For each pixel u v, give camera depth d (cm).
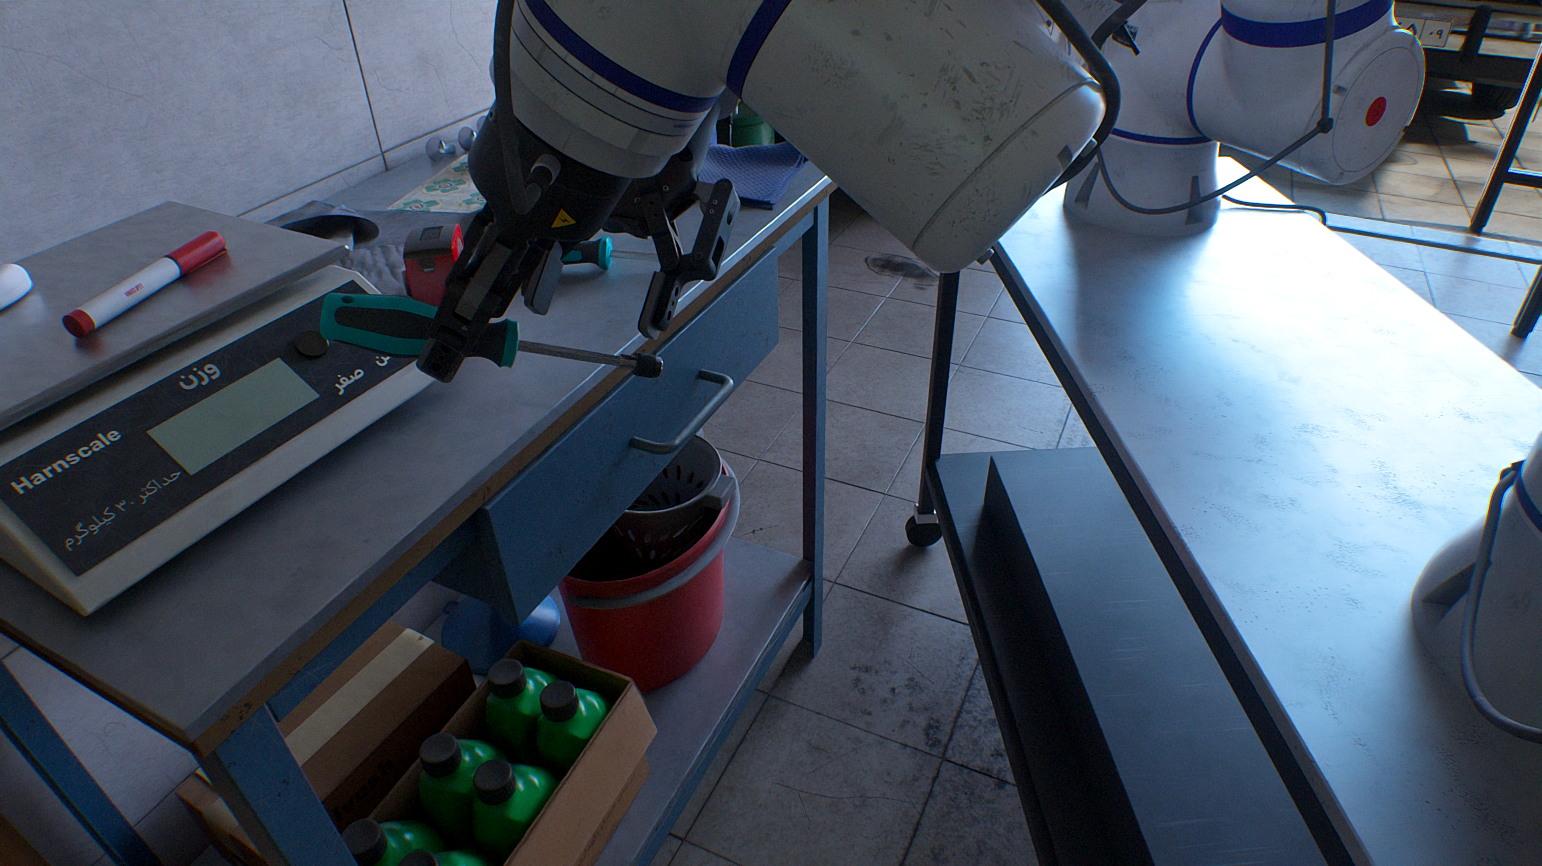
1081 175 115.4
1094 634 114.9
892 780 134.0
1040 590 123.6
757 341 96.6
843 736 140.7
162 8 81.2
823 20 32.6
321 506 57.0
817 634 151.9
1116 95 34.8
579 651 125.3
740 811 130.5
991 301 258.1
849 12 32.4
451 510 58.0
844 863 123.6
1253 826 92.4
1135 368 85.7
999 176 33.0
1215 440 76.0
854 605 163.4
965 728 141.2
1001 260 110.1
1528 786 48.3
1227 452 74.6
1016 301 104.7
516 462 63.3
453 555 61.7
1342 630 58.4
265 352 60.2
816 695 147.3
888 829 127.6
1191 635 114.2
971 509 150.9
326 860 56.2
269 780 50.5
